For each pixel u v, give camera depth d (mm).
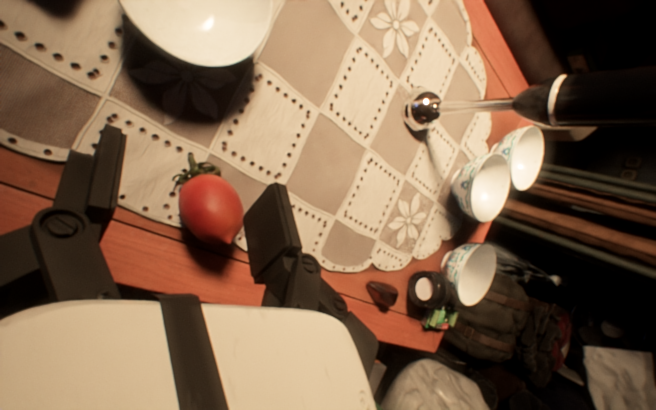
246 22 298
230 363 81
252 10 294
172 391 69
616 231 919
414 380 1058
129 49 279
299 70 377
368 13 412
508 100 382
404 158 505
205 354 78
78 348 65
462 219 639
